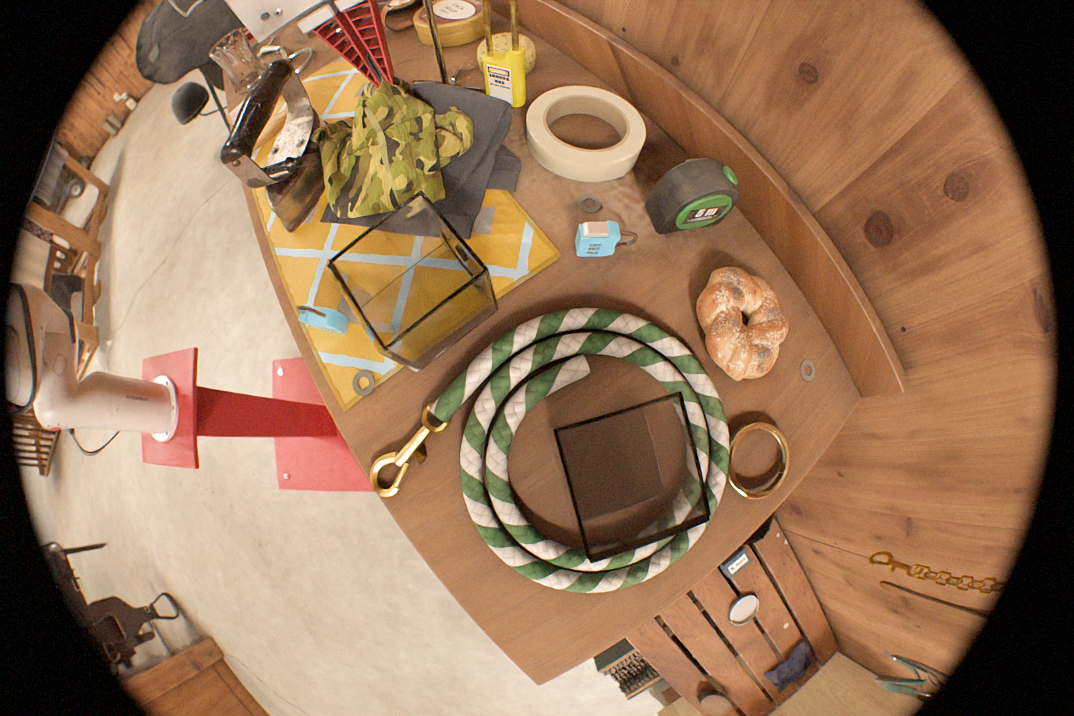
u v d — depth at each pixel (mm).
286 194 265
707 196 240
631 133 291
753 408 271
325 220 298
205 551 1010
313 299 287
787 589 605
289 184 264
